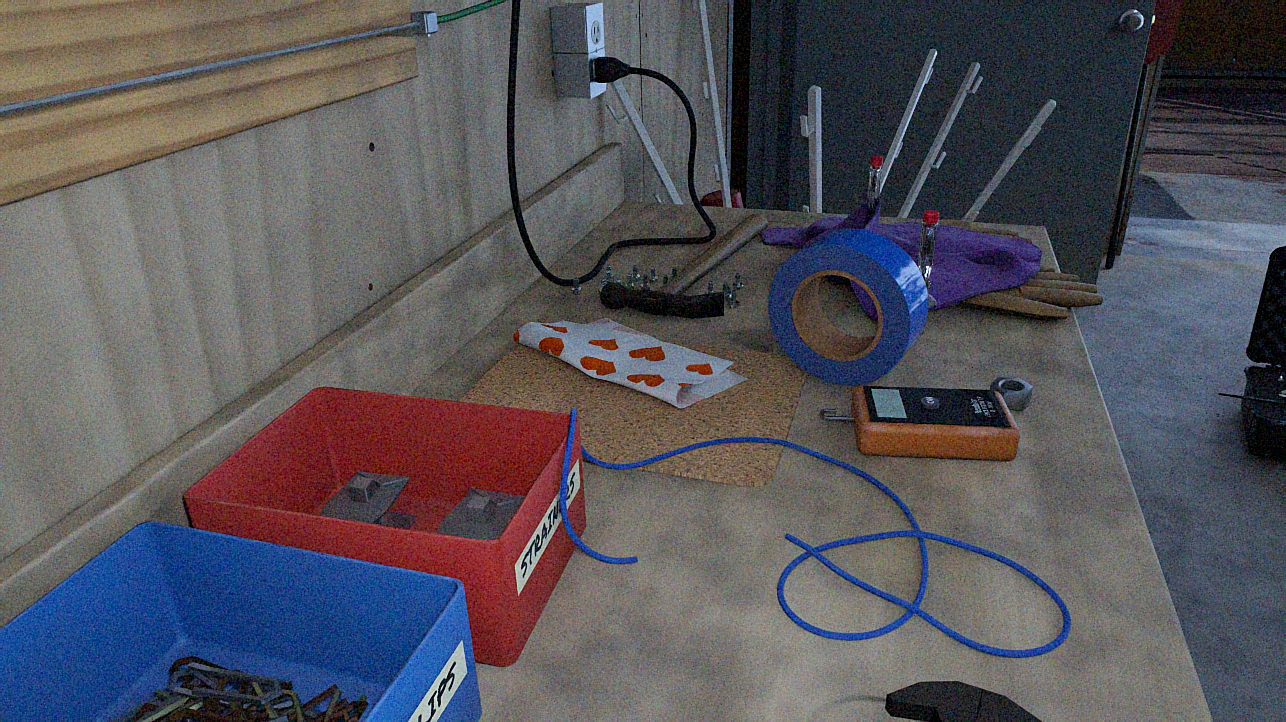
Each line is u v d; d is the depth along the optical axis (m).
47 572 0.466
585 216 1.190
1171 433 2.397
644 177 1.518
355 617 0.471
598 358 0.832
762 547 0.595
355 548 0.490
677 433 0.723
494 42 0.938
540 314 0.963
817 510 0.631
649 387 0.768
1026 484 0.653
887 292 0.738
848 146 3.158
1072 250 3.115
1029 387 0.752
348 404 0.627
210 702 0.434
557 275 1.069
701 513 0.631
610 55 1.289
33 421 0.475
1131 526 0.605
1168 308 3.148
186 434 0.573
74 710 0.457
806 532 0.608
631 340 0.880
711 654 0.509
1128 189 3.531
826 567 0.575
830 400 0.774
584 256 1.128
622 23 1.325
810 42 3.040
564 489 0.544
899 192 3.181
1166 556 1.942
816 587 0.558
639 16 1.403
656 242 1.159
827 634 0.515
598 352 0.845
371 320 0.733
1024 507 0.628
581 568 0.580
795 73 3.097
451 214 0.888
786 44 3.113
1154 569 0.565
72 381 0.496
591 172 1.195
